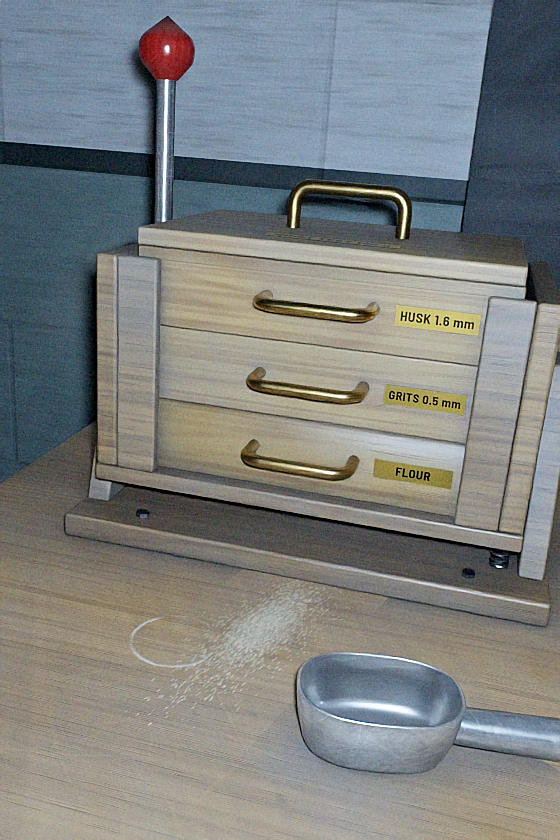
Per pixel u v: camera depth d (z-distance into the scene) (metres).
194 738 0.420
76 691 0.447
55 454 0.757
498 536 0.529
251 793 0.388
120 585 0.552
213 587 0.558
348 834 0.369
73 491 0.685
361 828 0.373
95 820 0.366
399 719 0.438
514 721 0.413
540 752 0.410
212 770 0.400
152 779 0.391
